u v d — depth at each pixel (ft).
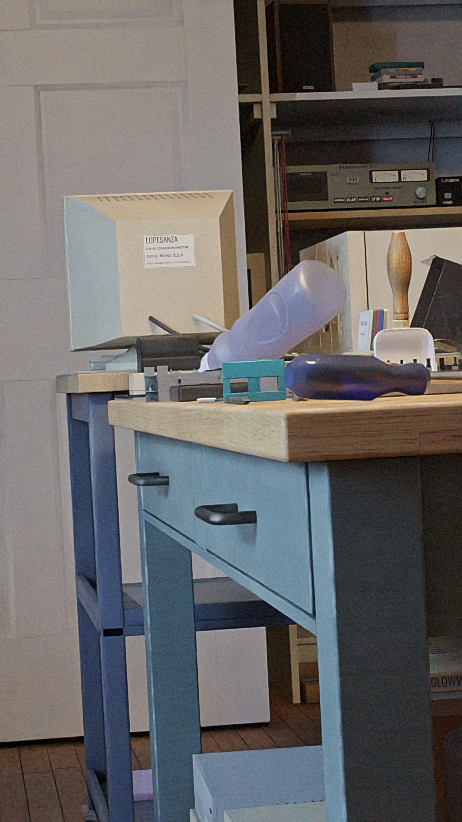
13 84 13.261
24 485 13.296
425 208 15.176
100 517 8.079
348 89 14.792
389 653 3.766
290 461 3.656
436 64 16.198
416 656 3.774
